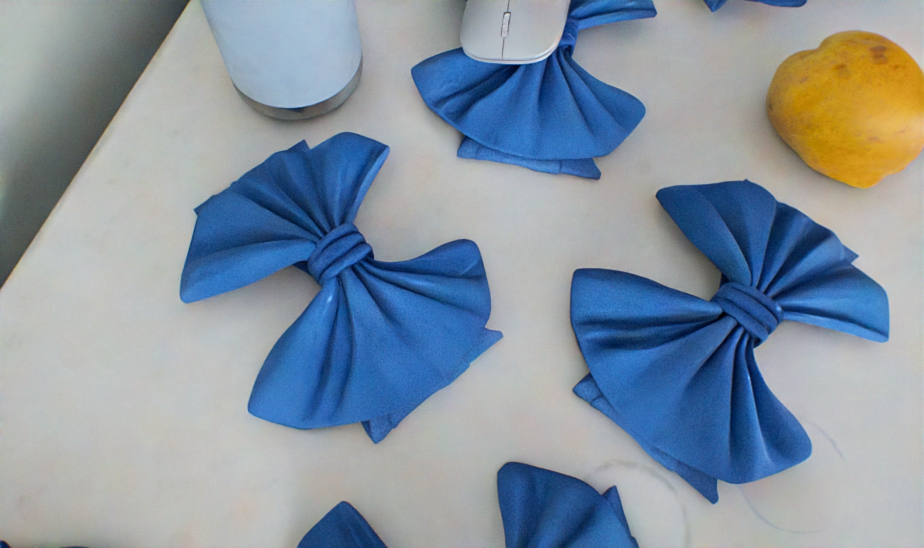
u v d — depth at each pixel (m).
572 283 0.374
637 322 0.363
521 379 0.365
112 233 0.393
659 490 0.343
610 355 0.349
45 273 0.382
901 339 0.381
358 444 0.348
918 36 0.473
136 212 0.399
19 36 0.458
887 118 0.368
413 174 0.416
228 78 0.441
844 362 0.374
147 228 0.395
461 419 0.355
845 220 0.411
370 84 0.443
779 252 0.369
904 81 0.368
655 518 0.338
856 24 0.476
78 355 0.363
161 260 0.387
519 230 0.402
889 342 0.380
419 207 0.406
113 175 0.409
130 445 0.345
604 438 0.353
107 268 0.384
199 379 0.360
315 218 0.373
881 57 0.372
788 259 0.380
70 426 0.348
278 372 0.336
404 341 0.347
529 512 0.322
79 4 0.500
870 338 0.365
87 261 0.386
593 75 0.451
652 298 0.354
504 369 0.367
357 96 0.438
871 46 0.377
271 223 0.366
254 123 0.427
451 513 0.336
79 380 0.358
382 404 0.342
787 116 0.398
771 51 0.464
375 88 0.441
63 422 0.349
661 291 0.354
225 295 0.380
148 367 0.362
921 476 0.350
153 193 0.405
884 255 0.402
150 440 0.346
